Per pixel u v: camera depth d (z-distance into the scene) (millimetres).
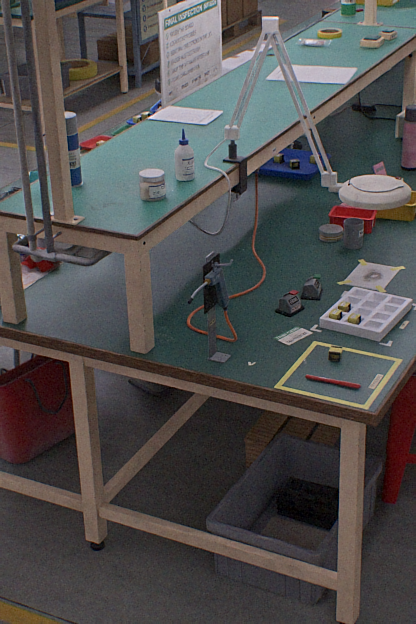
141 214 2998
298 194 4054
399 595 3261
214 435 4028
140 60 8189
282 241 3682
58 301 3336
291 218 3855
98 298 3346
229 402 4224
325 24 4868
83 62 7725
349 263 3514
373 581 3317
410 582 3309
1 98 7215
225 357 2997
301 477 3682
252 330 3137
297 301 3224
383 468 3819
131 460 3606
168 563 3413
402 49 4529
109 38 8304
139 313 2981
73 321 3218
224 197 4050
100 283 3439
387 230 3736
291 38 4668
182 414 3842
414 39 4646
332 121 4800
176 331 3145
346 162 4338
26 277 3490
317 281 3321
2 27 9878
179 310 3260
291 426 3865
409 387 3471
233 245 3666
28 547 3502
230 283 3411
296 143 4517
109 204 3069
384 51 4429
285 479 3718
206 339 3098
